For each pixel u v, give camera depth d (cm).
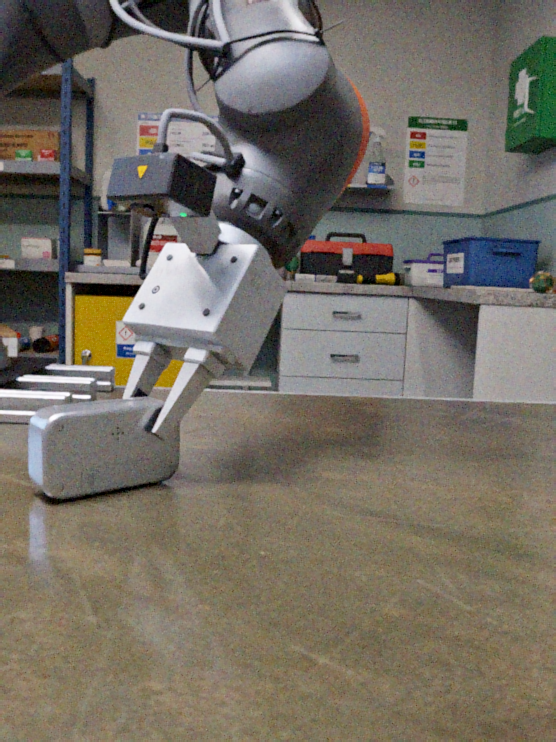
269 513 46.1
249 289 51.5
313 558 38.9
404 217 322.7
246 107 53.2
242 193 53.6
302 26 55.2
